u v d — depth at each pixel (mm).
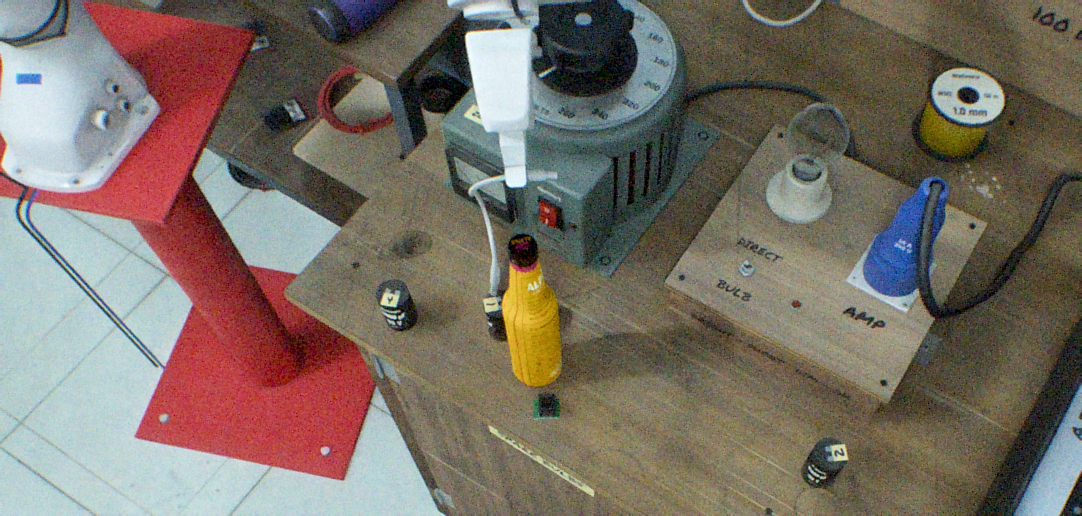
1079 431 846
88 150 1182
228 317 1666
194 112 1242
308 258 2059
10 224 2089
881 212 997
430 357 1017
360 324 1032
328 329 1976
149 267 2048
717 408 995
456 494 1579
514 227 1062
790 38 1196
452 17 1235
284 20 1234
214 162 2158
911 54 1187
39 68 1120
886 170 1116
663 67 968
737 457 973
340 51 1216
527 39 698
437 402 1189
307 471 1853
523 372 973
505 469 1264
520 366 964
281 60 1871
